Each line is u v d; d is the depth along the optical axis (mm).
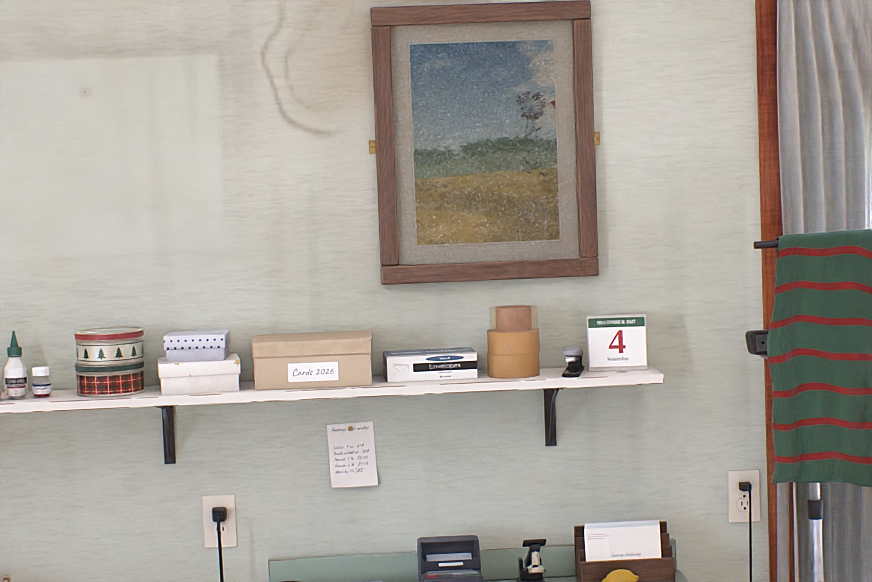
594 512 4808
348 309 4736
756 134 4764
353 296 4735
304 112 4696
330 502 4768
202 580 4764
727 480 4822
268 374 4564
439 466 4777
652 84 4740
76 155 4672
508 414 4778
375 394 4561
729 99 4754
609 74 4732
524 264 4727
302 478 4760
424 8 4668
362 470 4762
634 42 4730
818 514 4647
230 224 4705
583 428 4791
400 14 4666
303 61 4687
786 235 4454
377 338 4746
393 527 4782
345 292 4733
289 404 4745
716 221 4773
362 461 4764
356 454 4763
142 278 4702
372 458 4765
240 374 4732
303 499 4764
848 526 4804
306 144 4702
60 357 4704
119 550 4746
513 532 4800
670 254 4773
